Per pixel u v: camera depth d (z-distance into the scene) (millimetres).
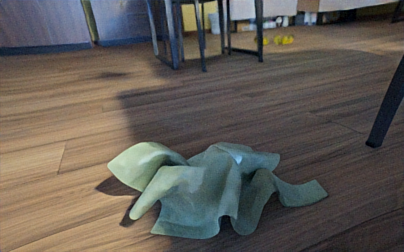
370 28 2835
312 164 515
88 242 378
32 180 547
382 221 371
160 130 735
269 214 398
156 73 1526
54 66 2138
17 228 422
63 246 376
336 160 521
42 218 436
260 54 1562
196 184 341
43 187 519
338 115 729
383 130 529
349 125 664
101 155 624
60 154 647
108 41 3547
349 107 778
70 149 669
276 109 814
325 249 334
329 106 799
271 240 354
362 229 360
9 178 564
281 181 439
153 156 427
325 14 4014
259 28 1519
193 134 691
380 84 963
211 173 346
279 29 3935
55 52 3309
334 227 366
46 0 3040
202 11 2259
